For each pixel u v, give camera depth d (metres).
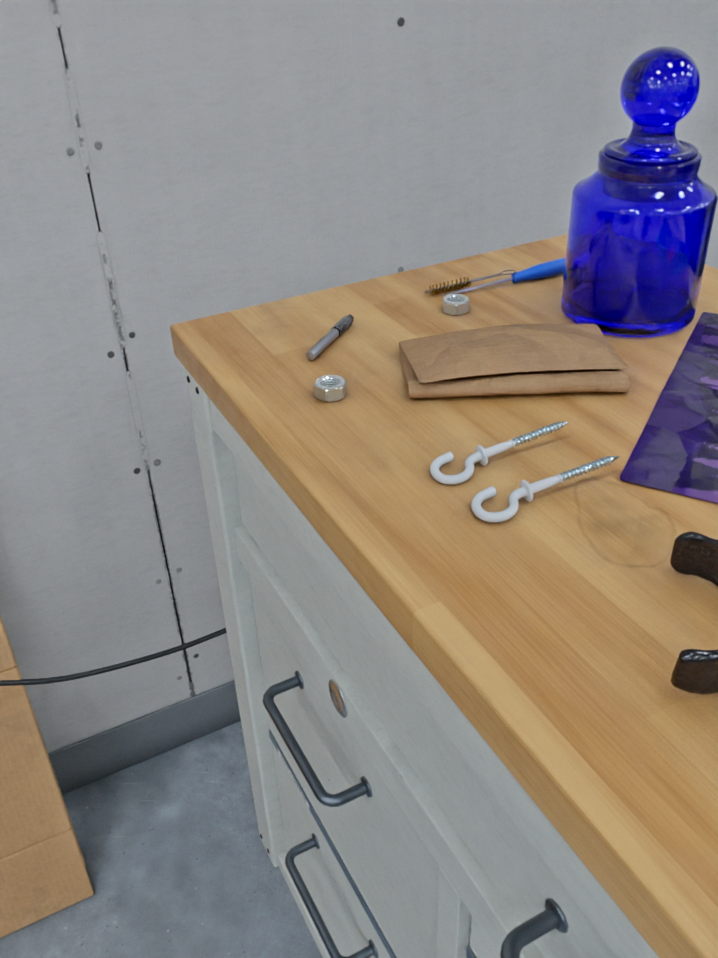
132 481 1.198
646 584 0.459
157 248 1.056
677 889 0.321
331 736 0.756
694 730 0.380
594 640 0.426
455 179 1.204
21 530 1.155
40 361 1.056
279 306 0.778
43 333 1.041
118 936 1.223
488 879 0.528
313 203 1.122
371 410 0.619
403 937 0.734
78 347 1.070
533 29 1.148
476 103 1.162
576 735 0.380
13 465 1.105
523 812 0.421
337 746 0.748
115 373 1.109
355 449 0.577
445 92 1.133
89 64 0.925
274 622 0.823
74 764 1.398
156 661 1.378
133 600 1.298
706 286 0.784
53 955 1.204
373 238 1.189
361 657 0.620
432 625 0.439
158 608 1.328
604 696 0.397
